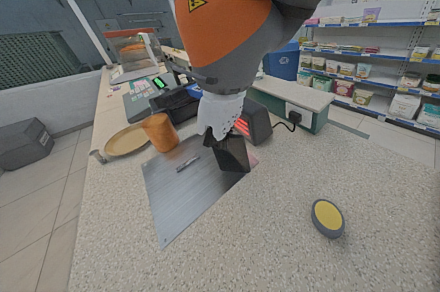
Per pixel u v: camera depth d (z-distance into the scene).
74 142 1.540
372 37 1.509
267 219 0.278
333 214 0.256
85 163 1.282
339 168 0.354
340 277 0.211
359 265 0.219
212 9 0.144
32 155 1.319
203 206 0.305
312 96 0.460
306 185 0.326
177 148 0.453
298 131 0.476
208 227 0.275
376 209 0.277
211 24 0.151
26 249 0.795
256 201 0.306
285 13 0.195
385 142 1.215
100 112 0.694
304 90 0.499
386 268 0.215
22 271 0.721
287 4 0.184
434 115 1.140
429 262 0.216
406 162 0.354
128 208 0.315
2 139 1.180
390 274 0.210
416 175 0.326
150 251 0.252
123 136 0.521
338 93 1.705
